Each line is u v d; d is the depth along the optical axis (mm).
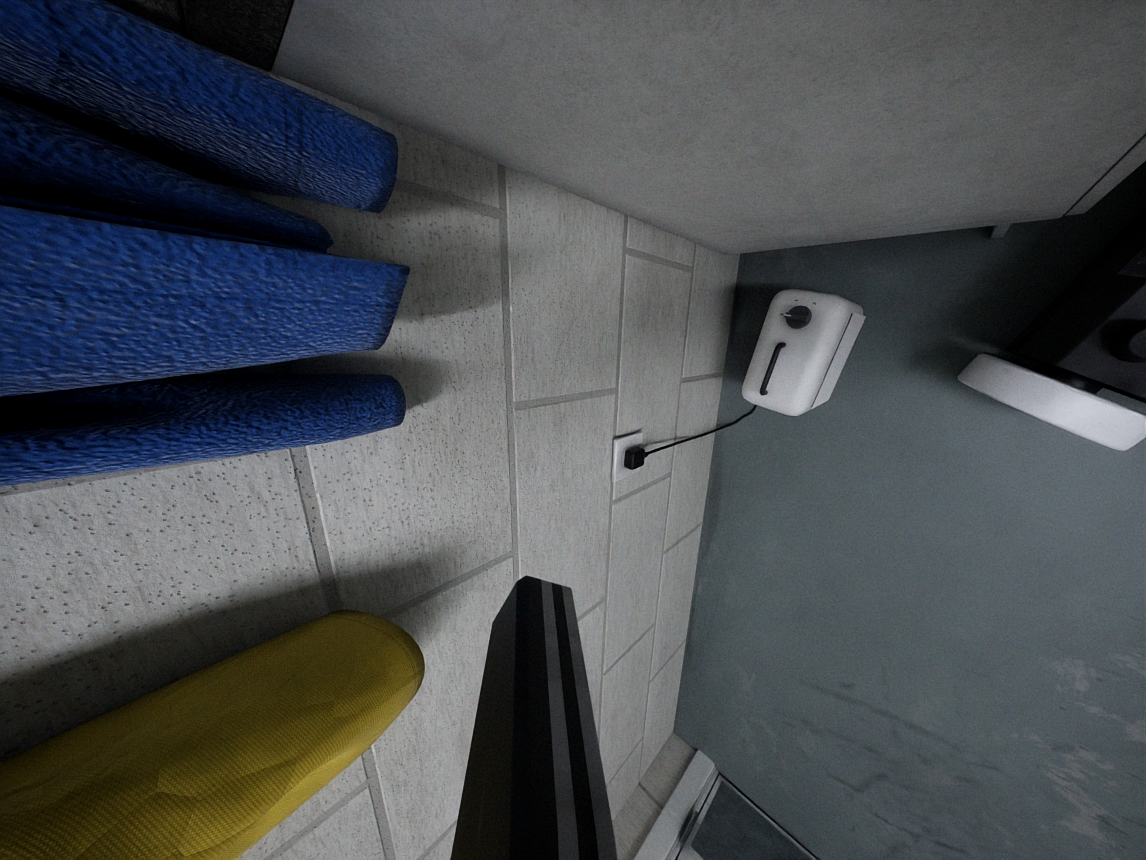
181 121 174
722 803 1151
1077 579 605
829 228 573
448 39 219
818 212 501
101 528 247
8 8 128
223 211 185
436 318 379
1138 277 400
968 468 669
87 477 239
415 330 367
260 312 178
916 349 686
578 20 202
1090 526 585
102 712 267
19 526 224
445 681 498
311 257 166
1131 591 570
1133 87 238
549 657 73
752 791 1156
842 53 219
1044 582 632
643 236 591
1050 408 464
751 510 974
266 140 189
